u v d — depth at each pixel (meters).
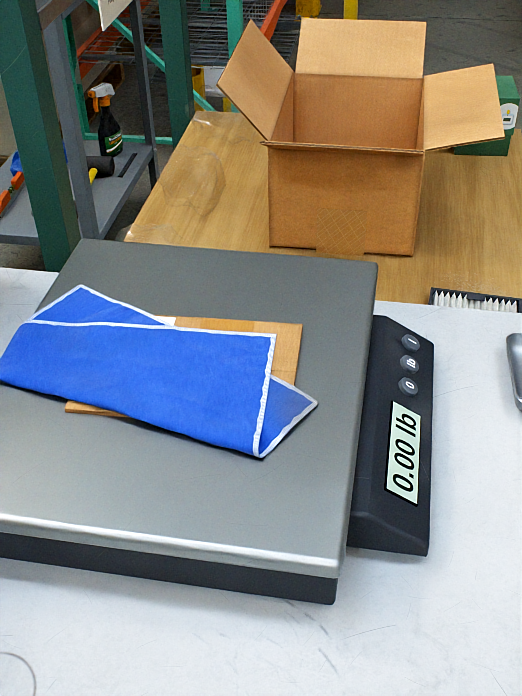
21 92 0.890
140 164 2.488
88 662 0.554
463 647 0.557
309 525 0.553
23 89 0.887
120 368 0.670
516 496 0.656
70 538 0.560
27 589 0.599
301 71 1.279
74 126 1.940
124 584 0.601
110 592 0.596
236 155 1.422
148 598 0.591
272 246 1.196
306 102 1.308
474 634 0.564
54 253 1.029
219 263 0.796
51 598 0.593
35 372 0.668
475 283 1.117
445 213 1.259
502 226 1.227
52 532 0.560
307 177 1.107
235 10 2.453
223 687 0.539
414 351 0.744
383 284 1.120
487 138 1.038
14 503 0.573
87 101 3.430
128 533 0.551
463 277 1.129
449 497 0.657
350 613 0.579
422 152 0.963
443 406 0.737
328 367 0.676
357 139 1.335
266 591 0.575
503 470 0.677
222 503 0.569
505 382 0.760
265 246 1.199
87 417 0.637
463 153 1.404
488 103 1.115
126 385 0.654
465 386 0.757
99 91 2.385
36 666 0.553
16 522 0.562
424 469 0.647
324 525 0.553
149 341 0.696
